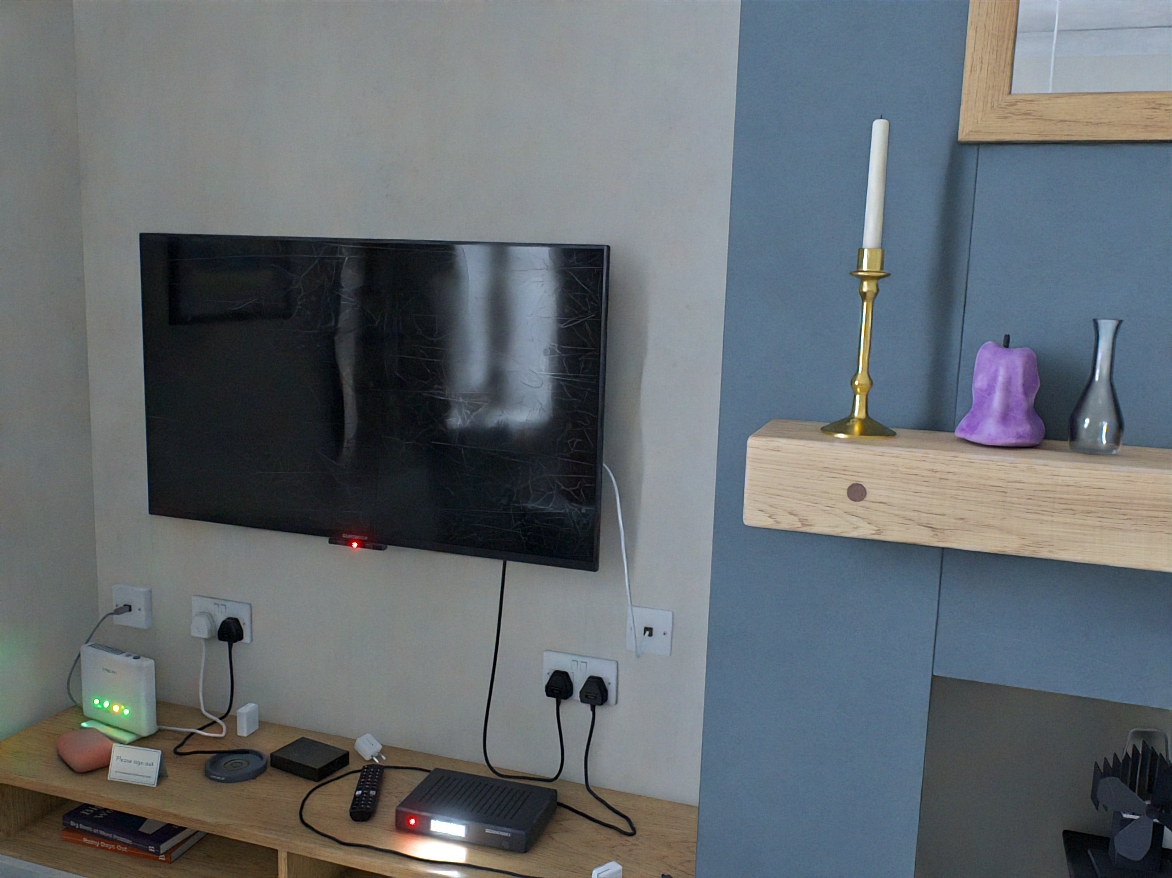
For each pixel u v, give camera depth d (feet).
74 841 6.822
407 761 6.788
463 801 6.019
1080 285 4.155
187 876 6.511
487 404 6.196
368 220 6.589
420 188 6.444
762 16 4.400
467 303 6.147
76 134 7.196
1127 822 5.012
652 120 5.927
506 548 6.288
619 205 6.057
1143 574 4.226
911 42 4.230
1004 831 5.848
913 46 4.229
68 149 7.143
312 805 6.206
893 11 4.235
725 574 4.791
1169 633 4.225
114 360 7.382
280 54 6.626
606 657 6.481
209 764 6.574
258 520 6.842
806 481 4.053
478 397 6.209
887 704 4.635
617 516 6.328
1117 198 4.071
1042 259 4.186
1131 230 4.071
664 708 6.404
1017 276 4.224
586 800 6.369
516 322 6.065
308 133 6.640
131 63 6.992
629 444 6.240
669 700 6.386
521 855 5.755
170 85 6.919
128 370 7.354
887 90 4.284
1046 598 4.358
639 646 6.379
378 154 6.504
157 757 6.386
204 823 6.015
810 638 4.705
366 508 6.563
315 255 6.429
